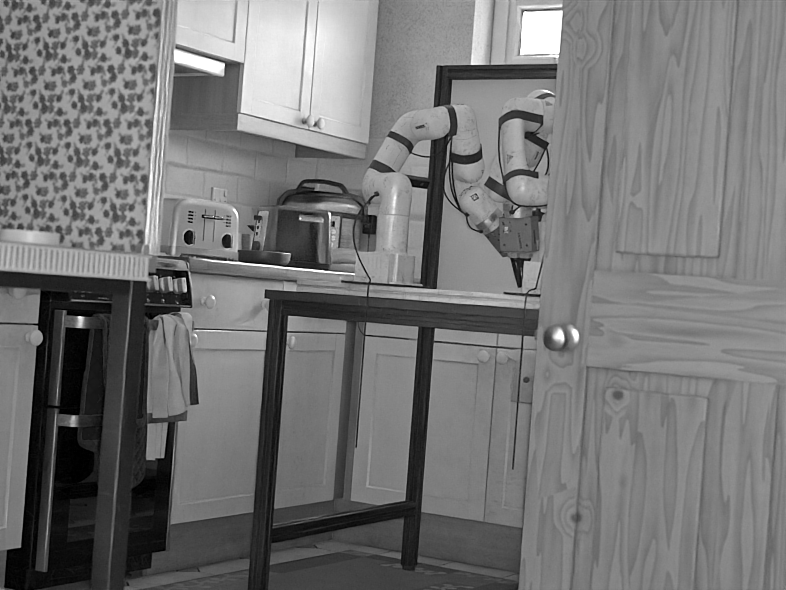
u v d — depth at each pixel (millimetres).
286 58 4960
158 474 4054
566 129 2783
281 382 3811
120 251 2695
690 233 2657
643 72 2714
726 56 2636
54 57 2802
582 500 2749
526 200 3446
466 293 3533
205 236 4427
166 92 2644
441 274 4557
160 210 2647
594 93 2757
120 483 2617
